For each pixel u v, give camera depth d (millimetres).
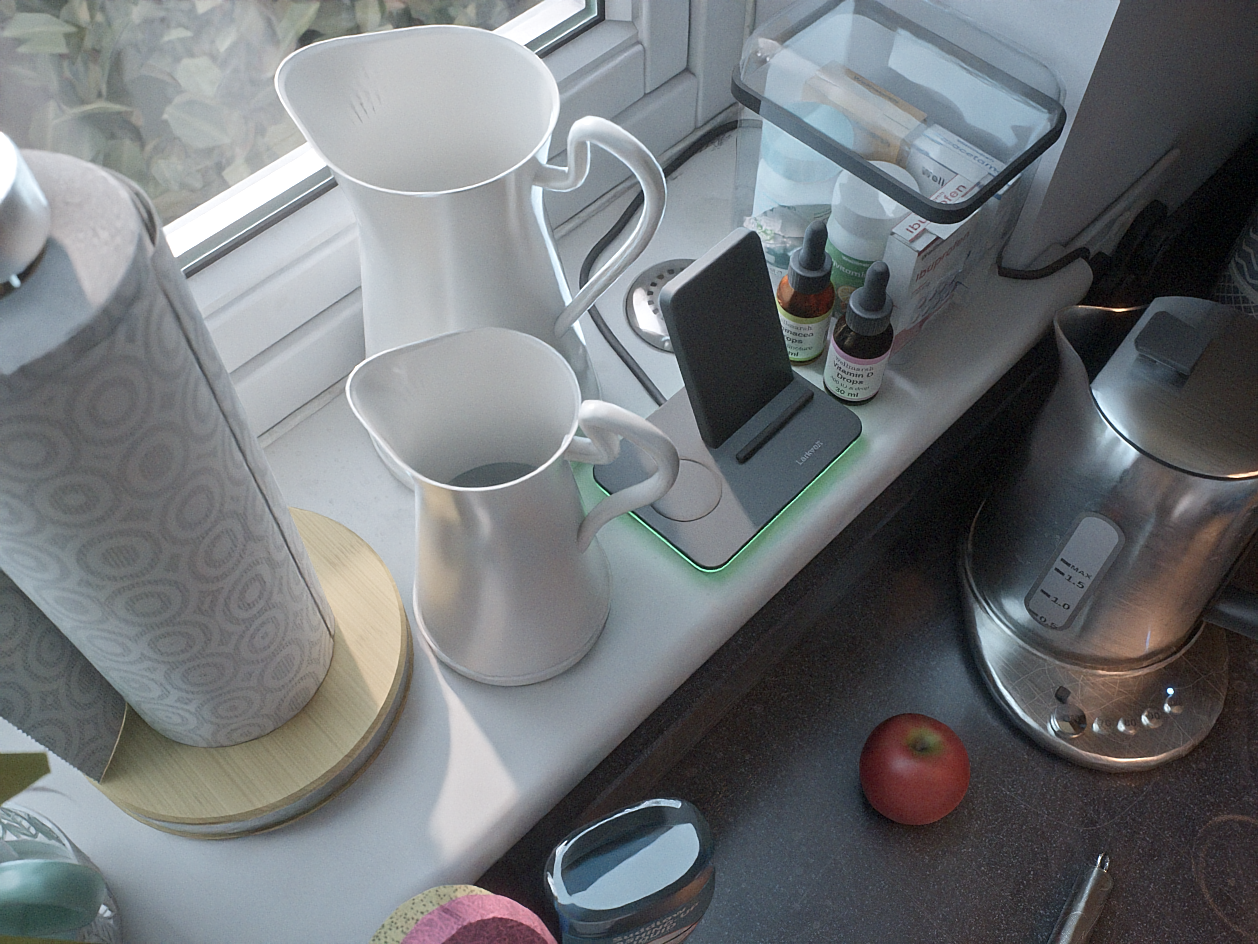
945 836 781
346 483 665
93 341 342
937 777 736
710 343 631
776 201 695
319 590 558
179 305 383
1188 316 708
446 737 584
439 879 548
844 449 664
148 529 405
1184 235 863
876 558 878
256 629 492
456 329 556
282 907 539
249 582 470
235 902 541
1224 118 922
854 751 813
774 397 684
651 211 498
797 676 844
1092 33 609
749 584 633
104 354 346
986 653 830
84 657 522
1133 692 814
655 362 713
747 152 814
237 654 492
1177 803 794
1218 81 835
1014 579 805
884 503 835
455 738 583
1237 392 675
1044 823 786
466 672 590
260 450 474
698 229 774
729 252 617
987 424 878
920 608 873
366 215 511
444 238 510
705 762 809
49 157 374
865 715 828
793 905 757
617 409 465
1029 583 792
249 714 532
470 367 519
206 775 543
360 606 591
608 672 603
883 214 651
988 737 819
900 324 682
